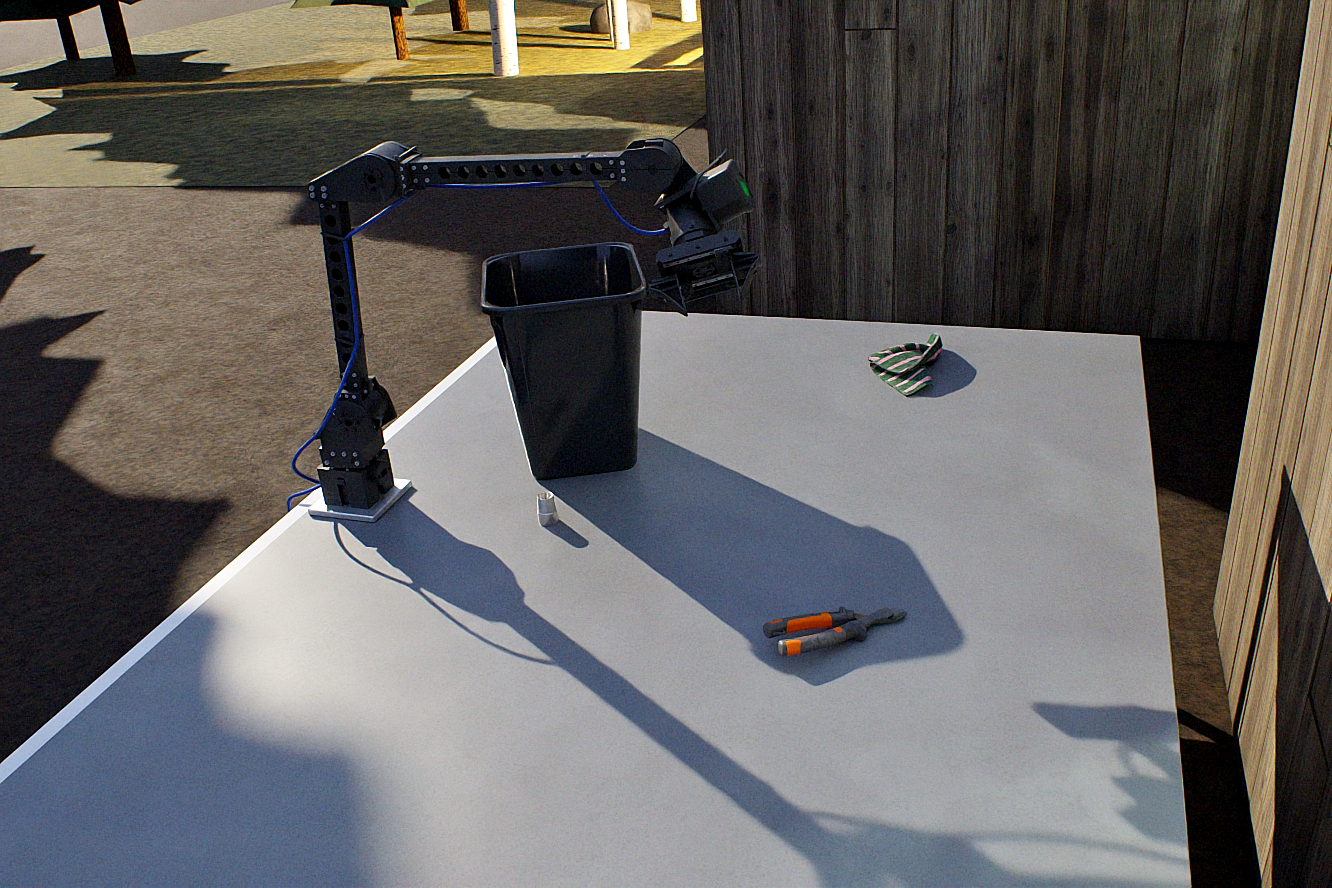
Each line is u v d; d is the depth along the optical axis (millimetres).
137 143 9469
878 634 1471
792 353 2317
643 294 1758
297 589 1664
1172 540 3062
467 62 12155
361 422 1776
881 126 4214
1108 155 4013
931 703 1345
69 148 9546
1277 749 1962
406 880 1160
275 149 8731
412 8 18244
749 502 1797
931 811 1193
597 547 1710
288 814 1255
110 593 3207
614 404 1846
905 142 4211
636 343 1813
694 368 2285
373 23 16622
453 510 1841
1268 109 3787
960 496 1766
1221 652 2584
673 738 1324
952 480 1812
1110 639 1425
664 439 2014
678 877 1140
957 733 1296
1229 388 3862
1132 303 4216
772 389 2169
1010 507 1726
